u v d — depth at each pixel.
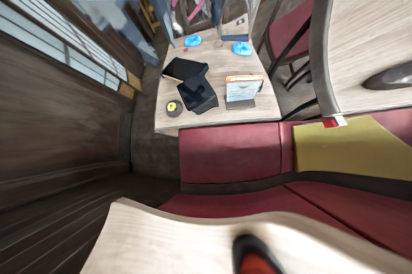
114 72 0.780
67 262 0.258
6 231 0.429
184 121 0.414
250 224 0.127
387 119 0.479
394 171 0.419
